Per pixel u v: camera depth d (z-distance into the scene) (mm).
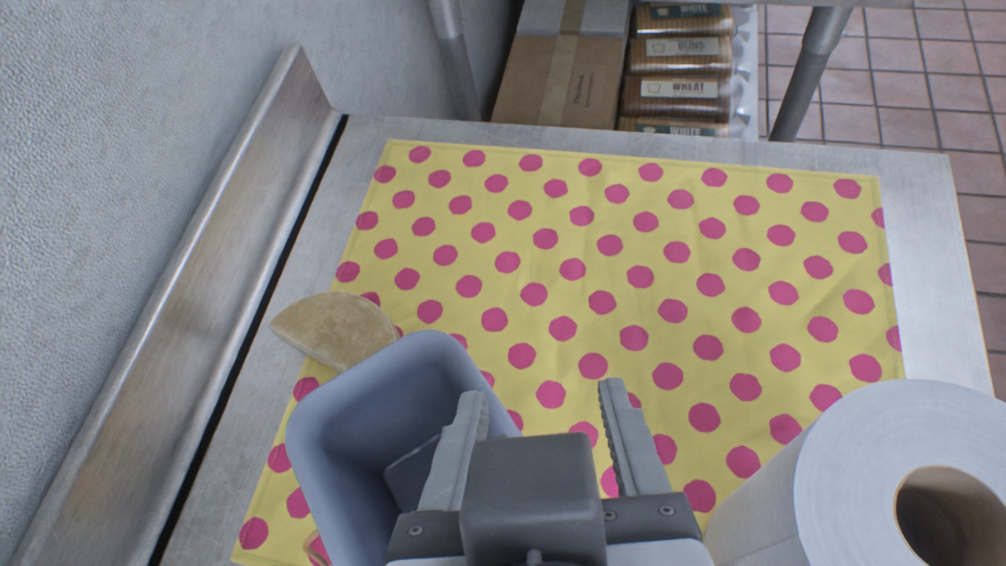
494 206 638
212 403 564
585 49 1352
